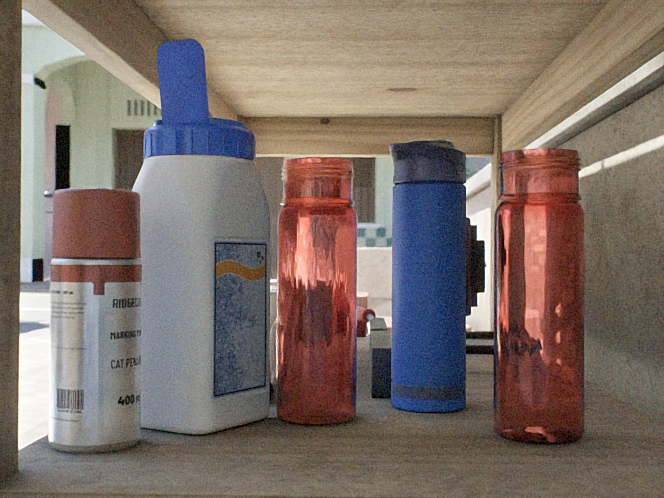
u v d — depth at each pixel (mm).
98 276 618
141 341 701
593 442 664
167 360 686
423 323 783
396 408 807
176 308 682
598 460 605
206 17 939
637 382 1104
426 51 1086
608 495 515
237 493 515
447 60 1135
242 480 544
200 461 594
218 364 688
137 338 643
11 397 556
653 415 1043
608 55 869
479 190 2625
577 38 997
